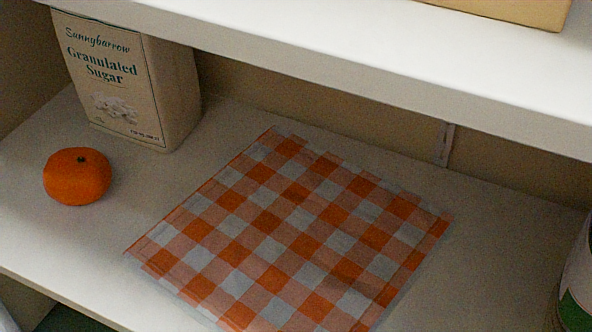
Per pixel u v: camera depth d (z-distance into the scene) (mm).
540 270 593
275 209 650
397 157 705
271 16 261
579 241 479
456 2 257
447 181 677
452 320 558
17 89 756
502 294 576
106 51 631
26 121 764
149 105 663
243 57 266
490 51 240
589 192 640
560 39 244
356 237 622
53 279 599
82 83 688
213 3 269
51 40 781
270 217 643
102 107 702
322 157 703
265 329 552
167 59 642
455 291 579
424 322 557
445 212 643
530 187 672
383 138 725
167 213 654
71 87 810
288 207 652
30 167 707
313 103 741
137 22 283
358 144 722
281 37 250
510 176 675
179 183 684
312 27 254
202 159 710
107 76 655
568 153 222
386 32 251
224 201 660
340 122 741
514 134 228
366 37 248
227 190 671
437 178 681
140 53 613
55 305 959
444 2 260
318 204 654
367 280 586
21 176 697
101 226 644
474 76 229
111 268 606
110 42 620
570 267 483
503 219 638
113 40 616
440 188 670
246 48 262
